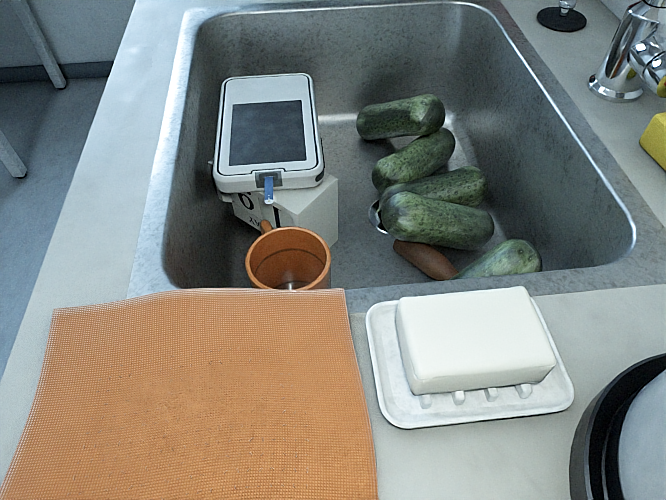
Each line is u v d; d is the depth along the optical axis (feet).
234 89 1.879
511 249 1.513
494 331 0.876
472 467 0.865
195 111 1.681
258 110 1.792
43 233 5.134
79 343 1.007
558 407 0.887
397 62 2.239
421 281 1.800
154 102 1.591
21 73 6.902
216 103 2.069
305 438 0.884
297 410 0.918
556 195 1.578
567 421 0.916
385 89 2.335
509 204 1.902
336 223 1.847
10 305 4.557
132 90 1.636
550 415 0.924
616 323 1.052
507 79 1.874
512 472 0.859
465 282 1.120
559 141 1.548
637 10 1.411
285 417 0.911
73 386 0.947
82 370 0.969
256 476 0.845
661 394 0.733
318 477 0.841
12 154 5.450
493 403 0.926
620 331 1.039
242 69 2.179
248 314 1.048
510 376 0.860
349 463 0.854
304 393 0.938
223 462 0.860
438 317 0.896
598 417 0.851
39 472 0.846
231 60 2.129
